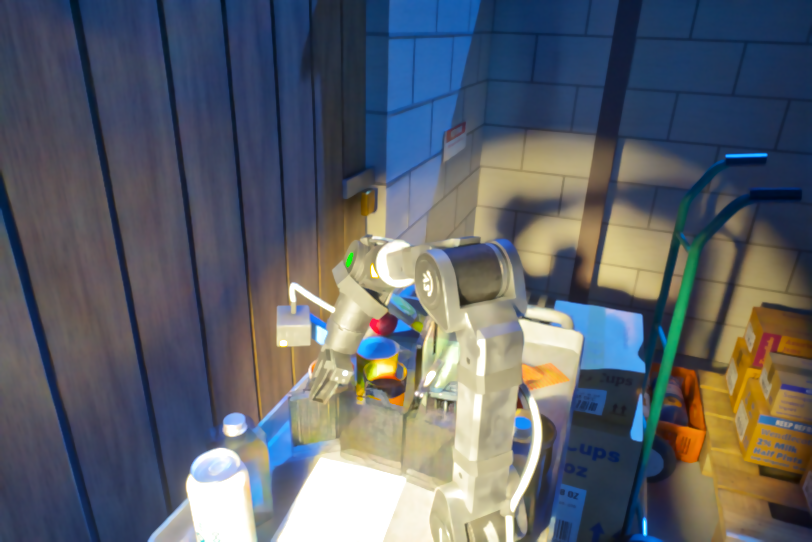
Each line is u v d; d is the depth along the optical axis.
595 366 1.436
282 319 0.777
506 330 0.521
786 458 1.801
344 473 0.851
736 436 1.964
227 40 0.958
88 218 0.758
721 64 2.216
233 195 1.044
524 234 2.770
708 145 2.336
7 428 0.701
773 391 1.780
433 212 2.114
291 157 1.209
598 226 2.289
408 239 1.891
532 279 2.843
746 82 2.208
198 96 0.914
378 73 1.501
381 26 1.452
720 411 2.090
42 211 0.694
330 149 1.369
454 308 0.519
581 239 2.334
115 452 0.878
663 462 1.857
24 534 0.750
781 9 2.085
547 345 1.210
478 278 0.531
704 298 2.570
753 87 2.206
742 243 2.427
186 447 1.043
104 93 0.748
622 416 1.446
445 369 1.111
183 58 0.869
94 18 0.715
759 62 2.169
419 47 1.676
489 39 2.461
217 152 0.981
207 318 1.035
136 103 0.800
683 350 2.695
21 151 0.657
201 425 1.074
